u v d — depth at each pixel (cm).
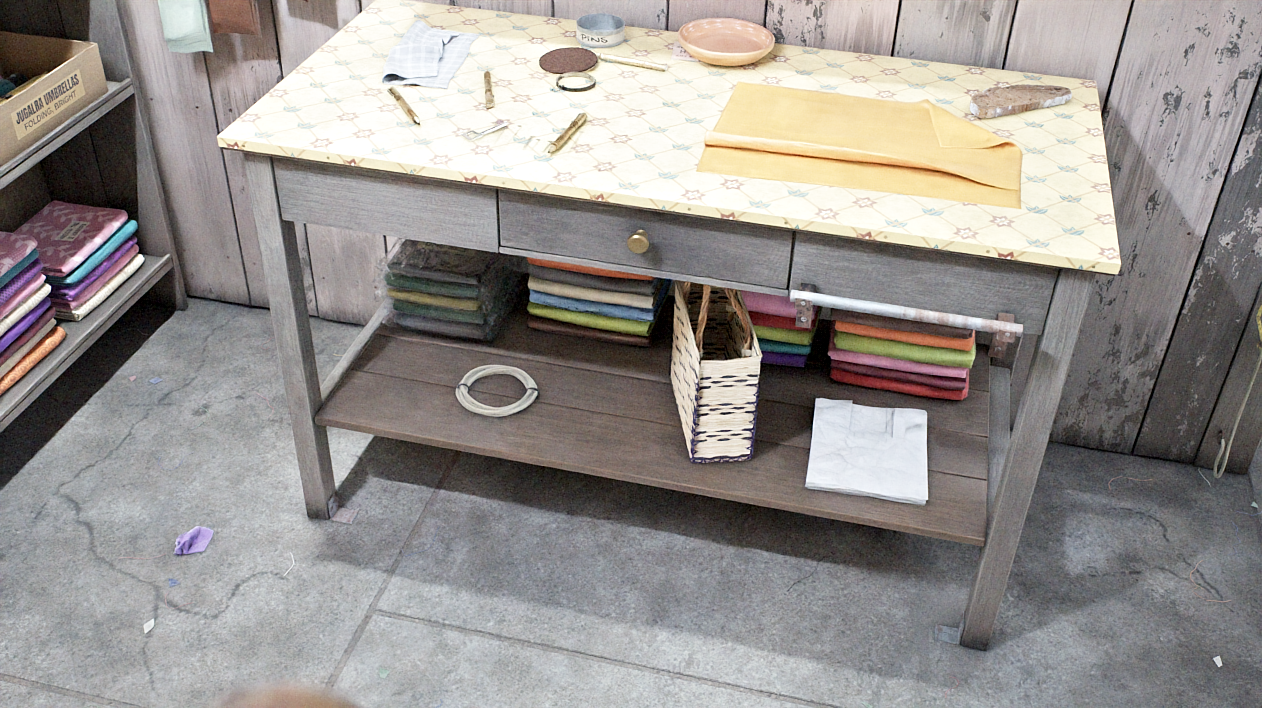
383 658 199.2
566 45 208.3
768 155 177.6
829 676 198.4
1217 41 195.7
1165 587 215.8
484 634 204.1
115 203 263.0
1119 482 237.6
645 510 228.3
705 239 171.8
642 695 194.6
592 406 214.1
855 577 216.0
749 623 207.0
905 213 165.1
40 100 221.7
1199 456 240.0
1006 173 174.4
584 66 199.6
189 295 281.7
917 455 203.5
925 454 204.1
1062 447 245.6
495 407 213.2
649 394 217.2
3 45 239.8
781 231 168.2
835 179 172.2
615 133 182.2
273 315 198.5
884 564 218.7
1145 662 202.3
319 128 181.3
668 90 194.8
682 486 198.8
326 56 202.3
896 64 205.2
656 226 172.5
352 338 269.8
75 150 257.4
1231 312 221.4
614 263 177.9
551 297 227.3
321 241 261.8
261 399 252.0
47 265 241.0
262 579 212.5
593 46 207.5
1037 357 169.4
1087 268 157.5
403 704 192.1
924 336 211.0
